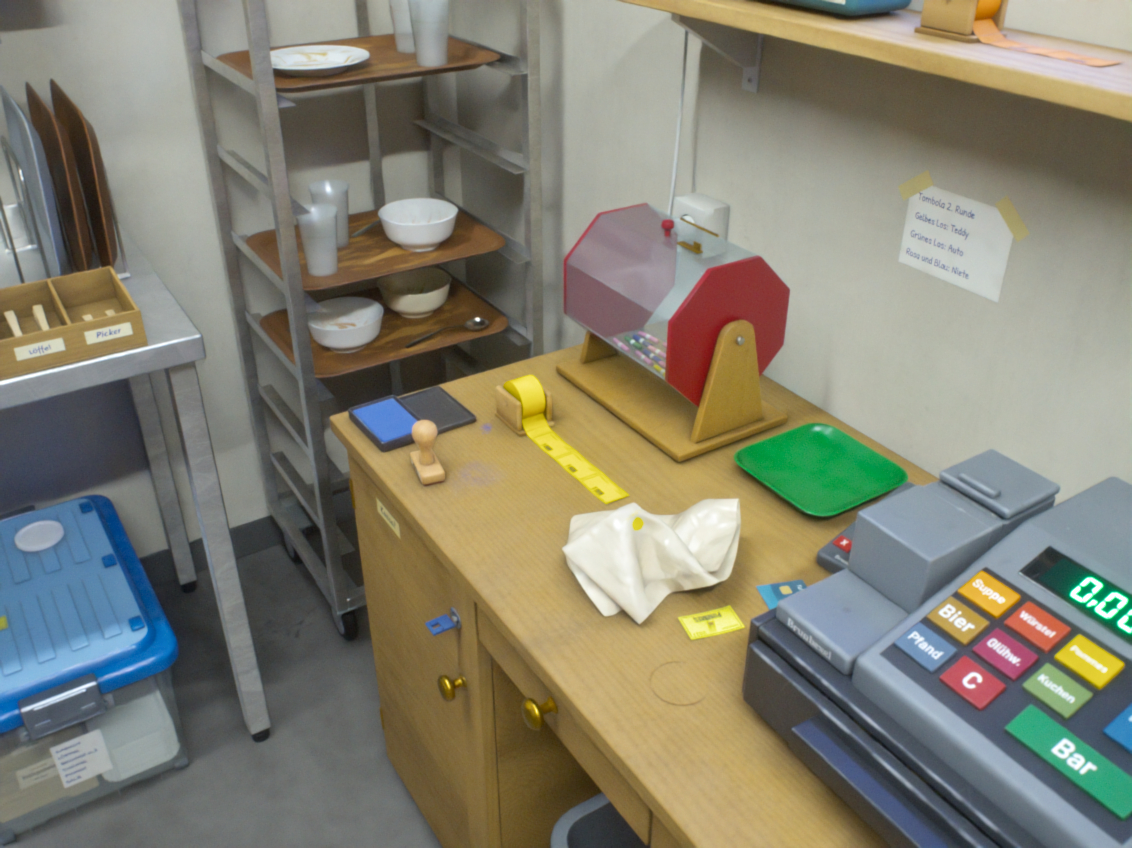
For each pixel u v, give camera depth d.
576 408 1.450
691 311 1.251
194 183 1.951
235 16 1.860
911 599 0.887
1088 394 1.096
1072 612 0.821
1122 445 1.078
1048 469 1.166
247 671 1.803
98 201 1.620
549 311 2.079
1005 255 1.136
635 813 0.962
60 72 1.746
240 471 2.278
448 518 1.225
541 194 1.850
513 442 1.372
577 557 1.075
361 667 2.065
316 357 1.932
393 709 1.652
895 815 0.774
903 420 1.337
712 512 1.155
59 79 1.750
